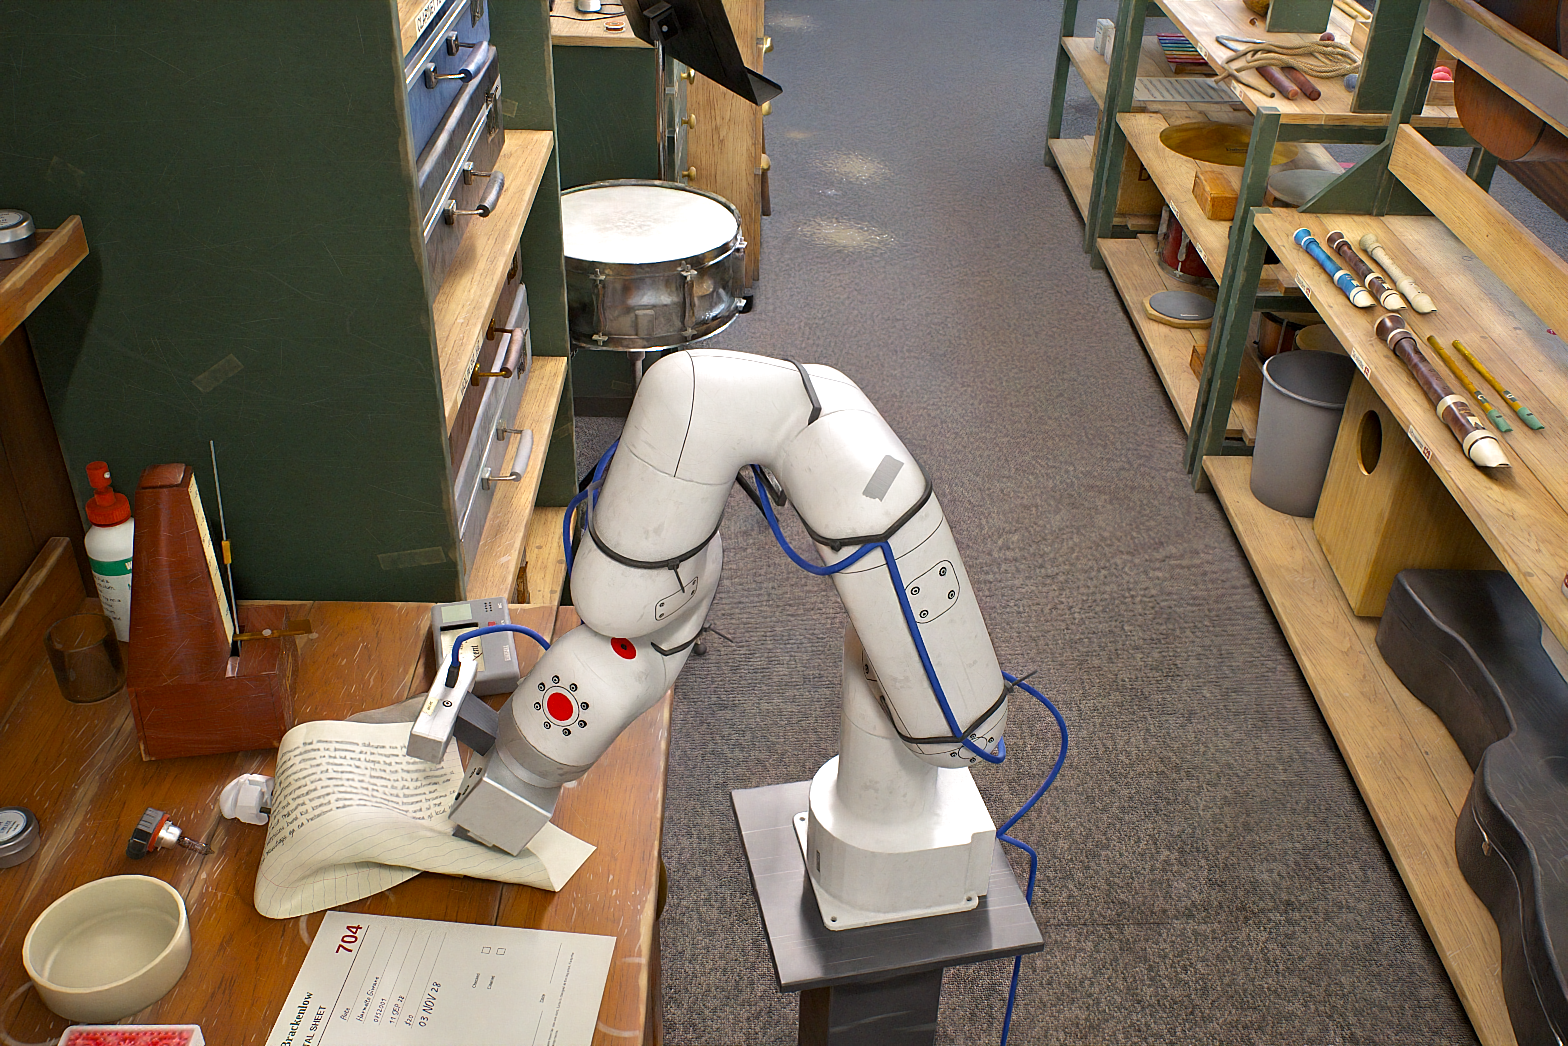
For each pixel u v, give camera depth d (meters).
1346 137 2.918
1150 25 6.656
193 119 1.192
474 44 1.655
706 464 0.910
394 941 1.055
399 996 1.015
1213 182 3.441
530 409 2.143
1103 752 2.555
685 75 3.294
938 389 3.659
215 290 1.276
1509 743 2.206
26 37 1.154
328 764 1.103
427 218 1.526
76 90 1.178
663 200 2.582
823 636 2.806
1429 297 2.534
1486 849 2.116
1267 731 2.615
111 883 1.051
